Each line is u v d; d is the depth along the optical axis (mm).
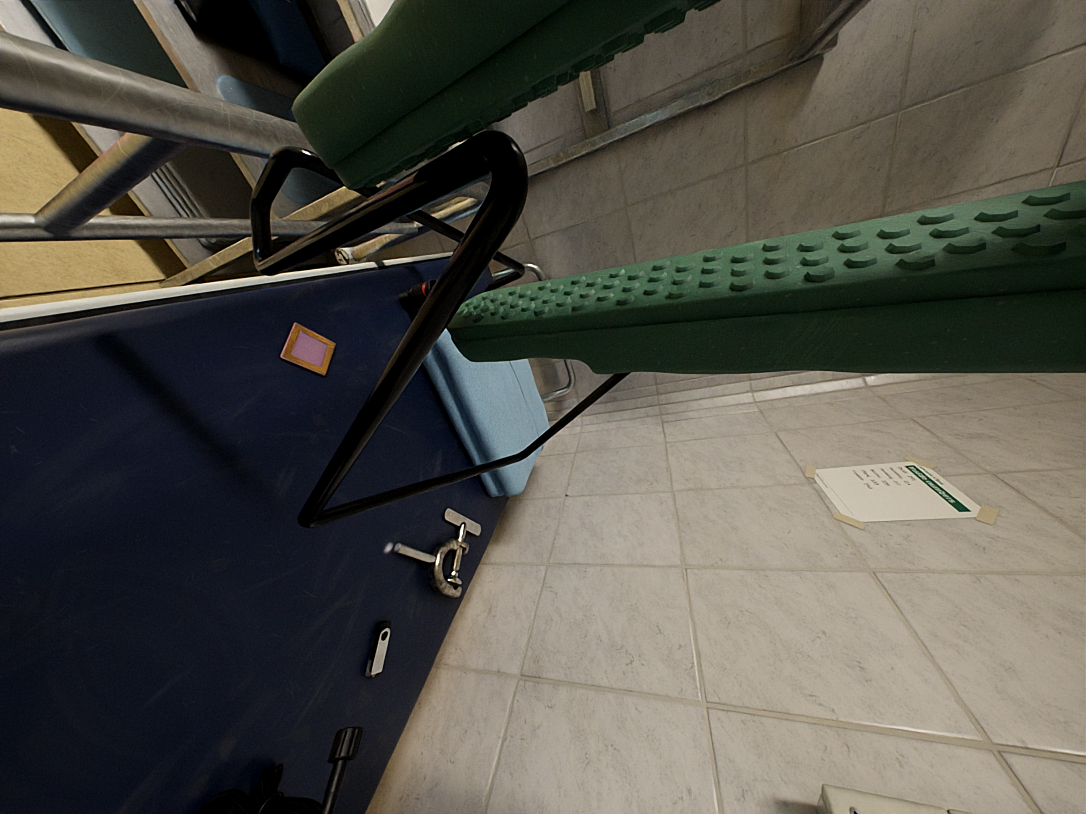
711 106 701
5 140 617
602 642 523
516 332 60
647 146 758
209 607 261
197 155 713
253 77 624
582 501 824
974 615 423
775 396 962
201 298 327
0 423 191
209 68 558
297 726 304
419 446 509
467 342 68
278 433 326
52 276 643
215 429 281
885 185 711
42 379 206
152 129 128
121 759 212
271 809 238
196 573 257
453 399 557
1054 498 517
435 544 507
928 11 579
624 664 487
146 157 150
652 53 677
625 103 727
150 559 237
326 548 354
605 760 404
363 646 374
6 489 190
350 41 769
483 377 576
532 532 780
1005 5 560
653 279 50
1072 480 533
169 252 809
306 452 348
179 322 270
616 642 517
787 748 370
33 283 622
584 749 418
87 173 159
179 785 233
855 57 625
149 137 143
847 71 636
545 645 544
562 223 881
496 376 622
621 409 1127
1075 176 646
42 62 101
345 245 1045
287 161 106
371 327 455
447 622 509
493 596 655
